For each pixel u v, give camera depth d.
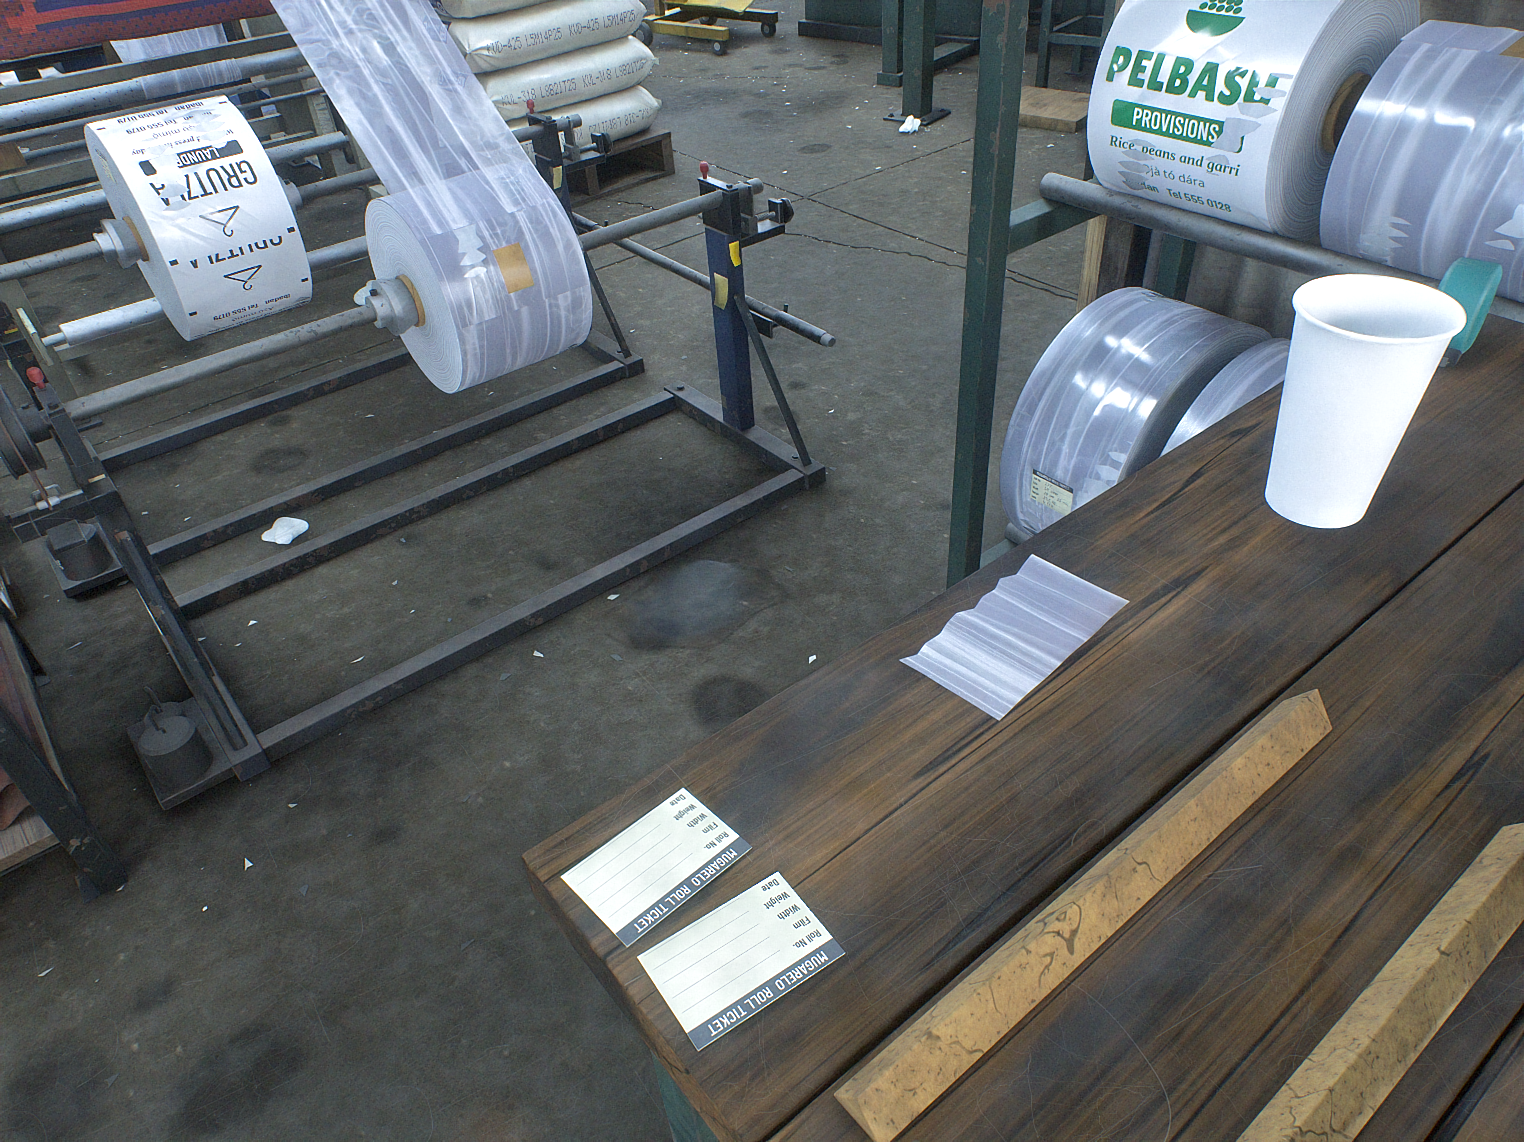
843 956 0.461
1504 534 0.661
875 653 0.609
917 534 2.110
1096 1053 0.422
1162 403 1.466
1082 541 0.679
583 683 1.831
